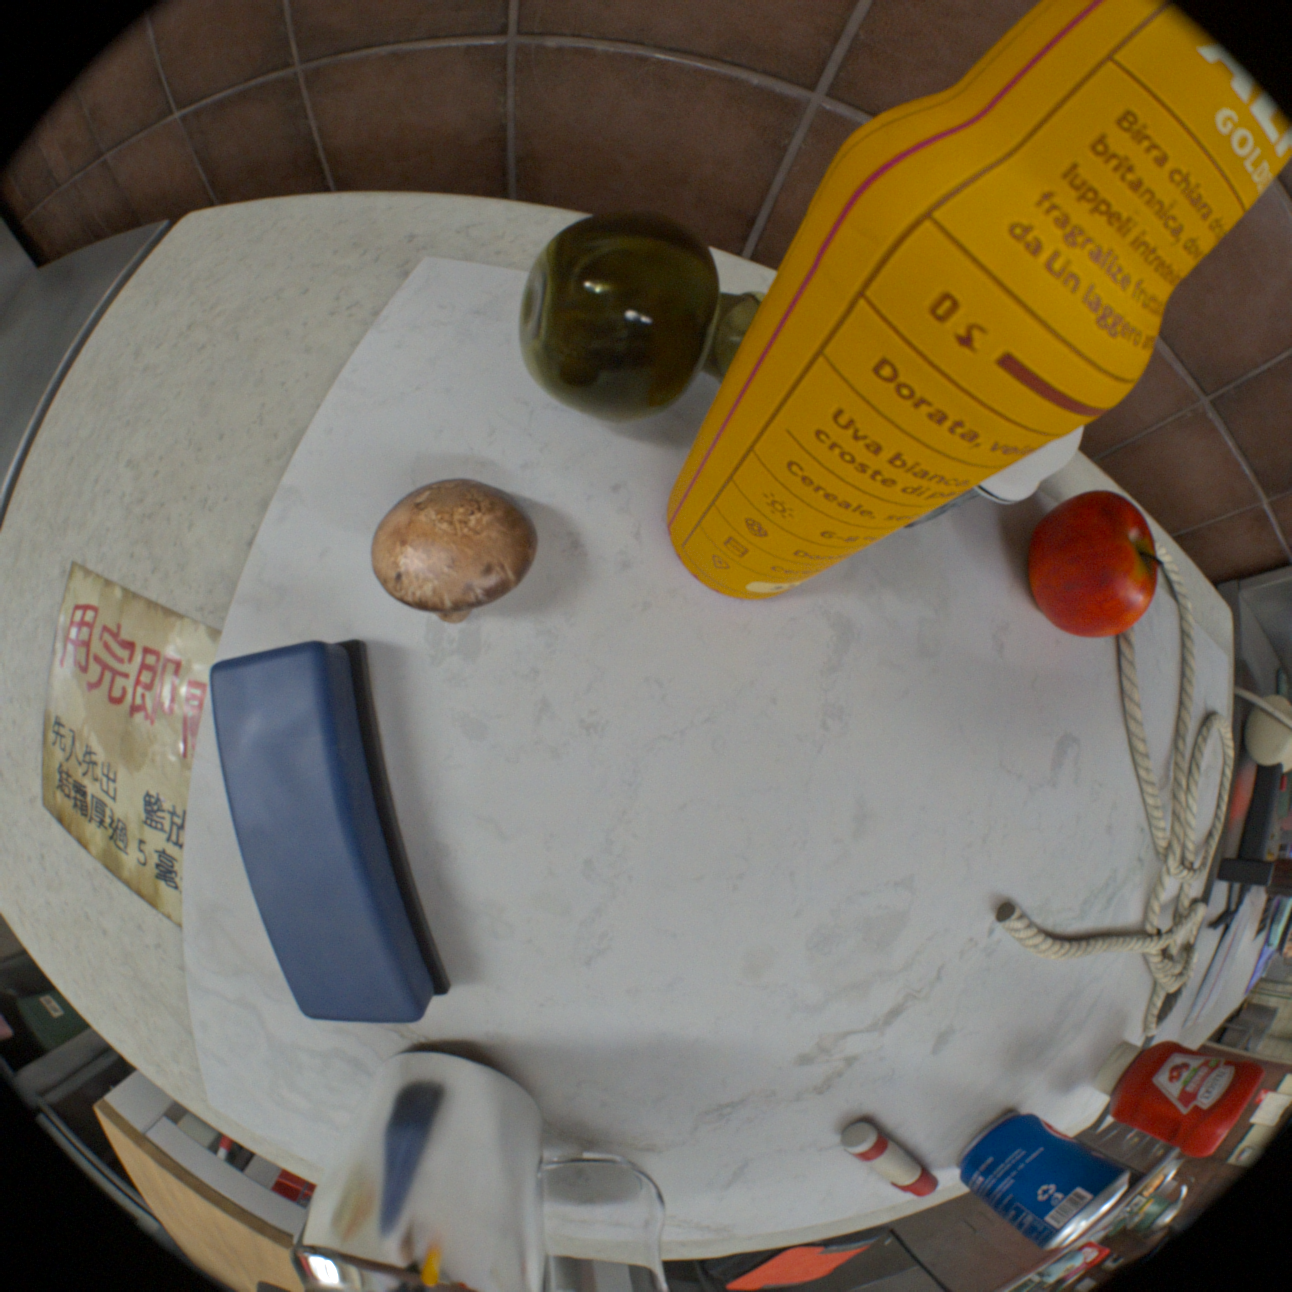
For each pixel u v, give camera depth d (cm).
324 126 15.4
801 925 15.3
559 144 18.9
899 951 15.7
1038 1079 15.6
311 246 16.5
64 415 12.2
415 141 18.2
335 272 16.5
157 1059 8.0
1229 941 21.8
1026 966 16.6
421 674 14.6
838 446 7.2
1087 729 19.1
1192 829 19.5
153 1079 7.3
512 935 13.7
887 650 17.5
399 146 18.4
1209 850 19.8
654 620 16.2
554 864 14.3
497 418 16.4
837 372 6.1
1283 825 29.1
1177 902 19.7
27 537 10.9
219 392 14.7
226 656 13.3
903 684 17.4
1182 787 18.7
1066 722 18.9
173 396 14.2
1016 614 19.1
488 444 16.2
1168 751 20.7
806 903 15.5
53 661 10.9
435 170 20.8
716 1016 14.2
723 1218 11.8
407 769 14.0
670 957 14.4
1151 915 17.8
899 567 18.2
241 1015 10.5
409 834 13.7
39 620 10.9
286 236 16.4
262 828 10.2
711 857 15.2
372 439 15.4
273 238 16.2
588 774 15.0
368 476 15.2
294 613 14.0
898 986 15.4
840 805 16.2
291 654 11.2
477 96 15.3
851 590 17.6
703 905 14.9
